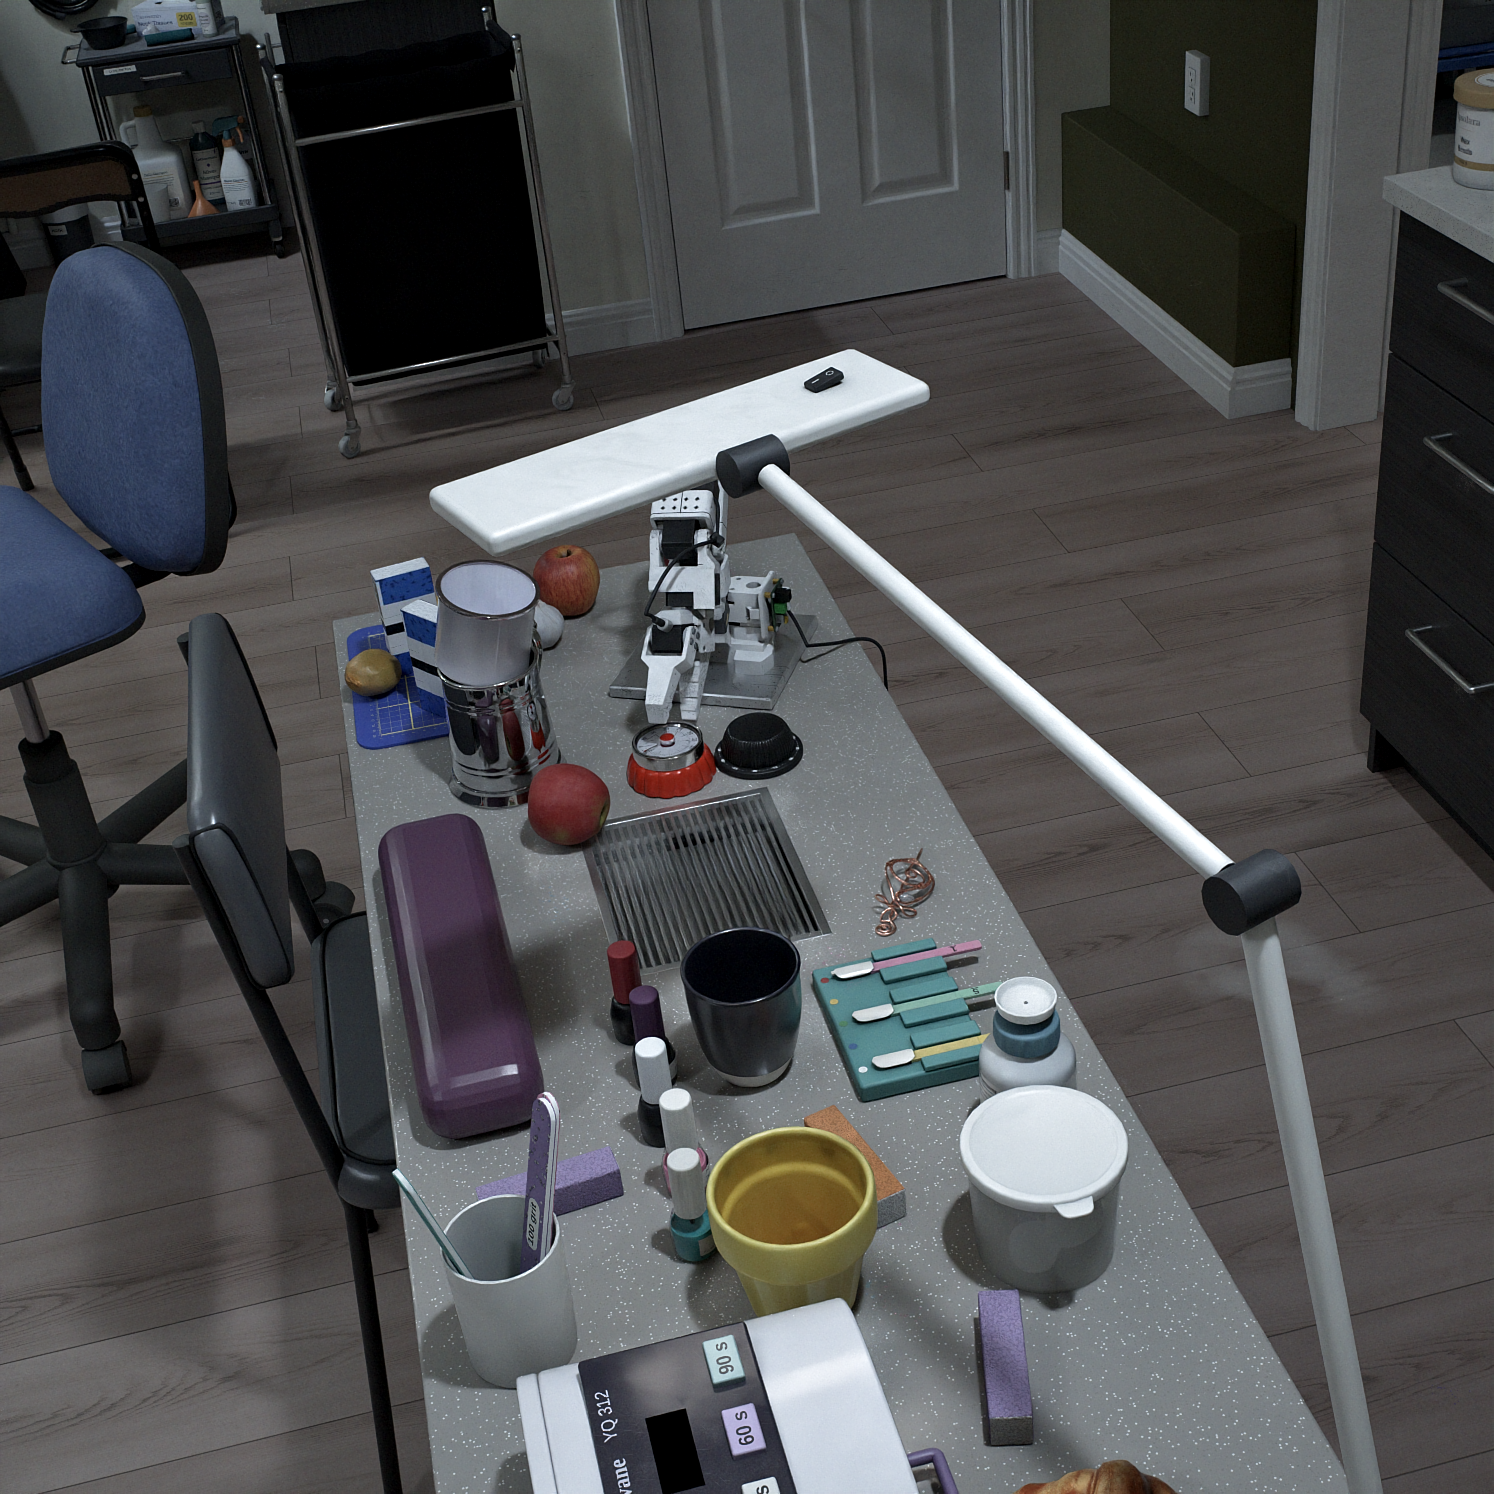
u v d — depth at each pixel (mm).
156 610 3834
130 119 5579
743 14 4458
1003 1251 1284
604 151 4537
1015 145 4741
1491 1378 2081
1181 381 4298
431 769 1833
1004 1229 1299
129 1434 2182
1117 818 2976
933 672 3377
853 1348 1094
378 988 1570
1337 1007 2582
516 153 4193
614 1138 1404
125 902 3028
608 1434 1056
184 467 2510
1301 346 3989
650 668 1760
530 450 4308
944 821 1689
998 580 3627
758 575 2093
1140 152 4422
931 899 1601
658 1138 1386
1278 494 3811
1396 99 3704
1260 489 3836
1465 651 2626
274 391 4734
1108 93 4739
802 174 4678
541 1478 1040
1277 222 3964
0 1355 2294
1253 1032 2557
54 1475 2145
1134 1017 2602
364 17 4292
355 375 4289
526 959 1584
